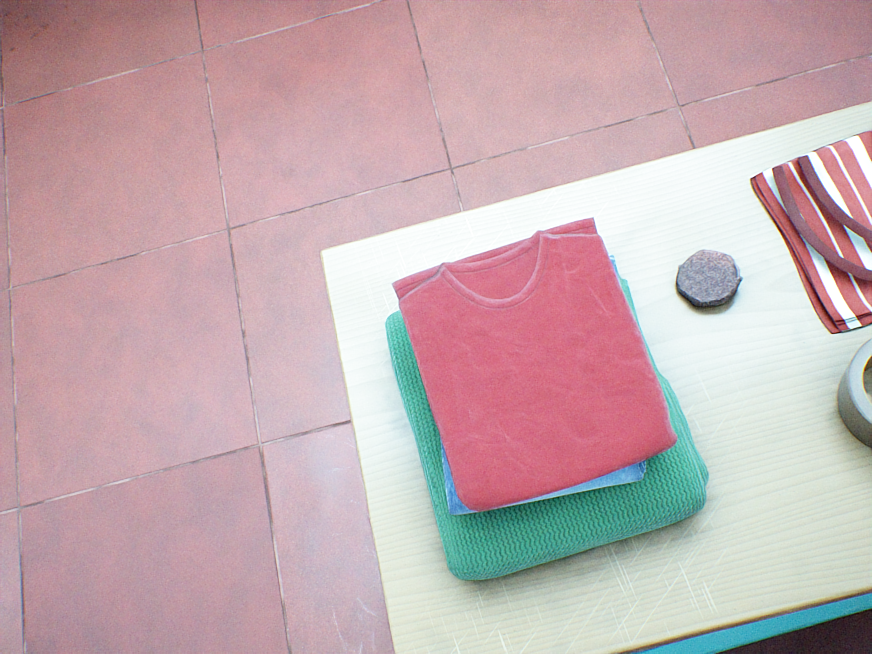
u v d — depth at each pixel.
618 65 2.054
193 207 2.068
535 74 2.075
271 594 1.733
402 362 0.991
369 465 0.990
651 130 1.983
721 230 1.034
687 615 0.893
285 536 1.769
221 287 1.985
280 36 2.211
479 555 0.893
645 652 1.381
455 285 0.944
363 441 1.001
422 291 0.942
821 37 2.011
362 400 1.018
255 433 1.854
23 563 1.820
